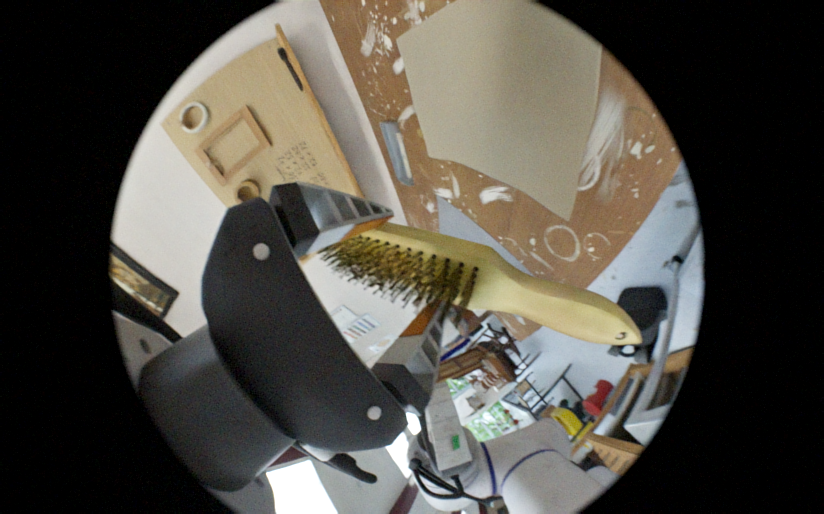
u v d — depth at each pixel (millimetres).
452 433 86
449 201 505
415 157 497
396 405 64
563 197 192
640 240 425
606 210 136
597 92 61
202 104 180
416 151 468
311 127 465
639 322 388
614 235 139
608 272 699
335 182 663
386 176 786
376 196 831
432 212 656
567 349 1388
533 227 286
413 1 87
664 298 329
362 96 455
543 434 151
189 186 309
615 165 96
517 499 70
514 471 109
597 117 81
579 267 224
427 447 110
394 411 61
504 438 179
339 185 681
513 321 563
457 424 89
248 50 153
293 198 66
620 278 620
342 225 84
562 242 238
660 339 364
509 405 1868
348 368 56
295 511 560
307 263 852
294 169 534
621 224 123
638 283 499
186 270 439
